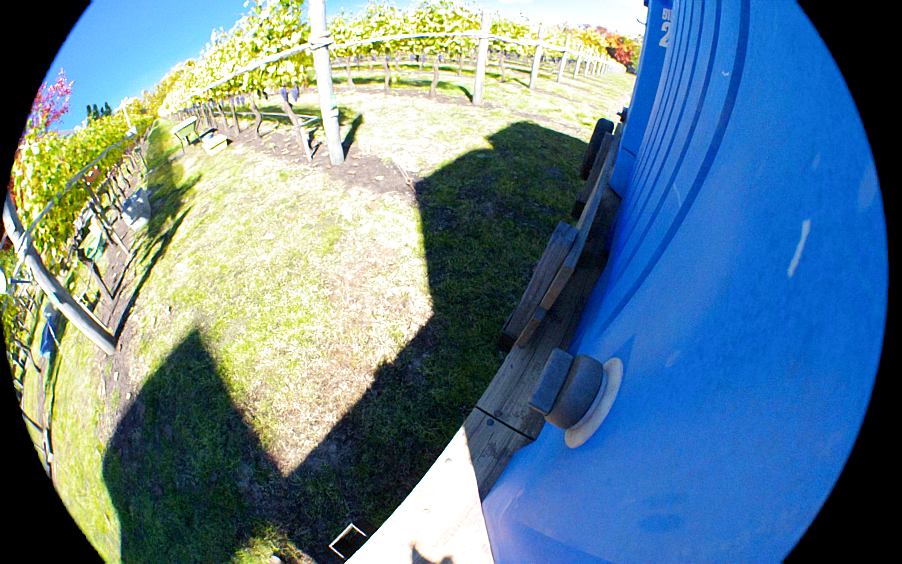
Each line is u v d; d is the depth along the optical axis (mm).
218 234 1739
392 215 1844
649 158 410
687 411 73
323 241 1671
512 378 551
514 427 480
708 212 120
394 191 2038
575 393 178
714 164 119
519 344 580
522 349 597
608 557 51
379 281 1458
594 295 556
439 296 1407
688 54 189
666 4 389
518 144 2761
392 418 996
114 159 2173
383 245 1634
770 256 51
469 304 1374
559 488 145
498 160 2463
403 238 1694
